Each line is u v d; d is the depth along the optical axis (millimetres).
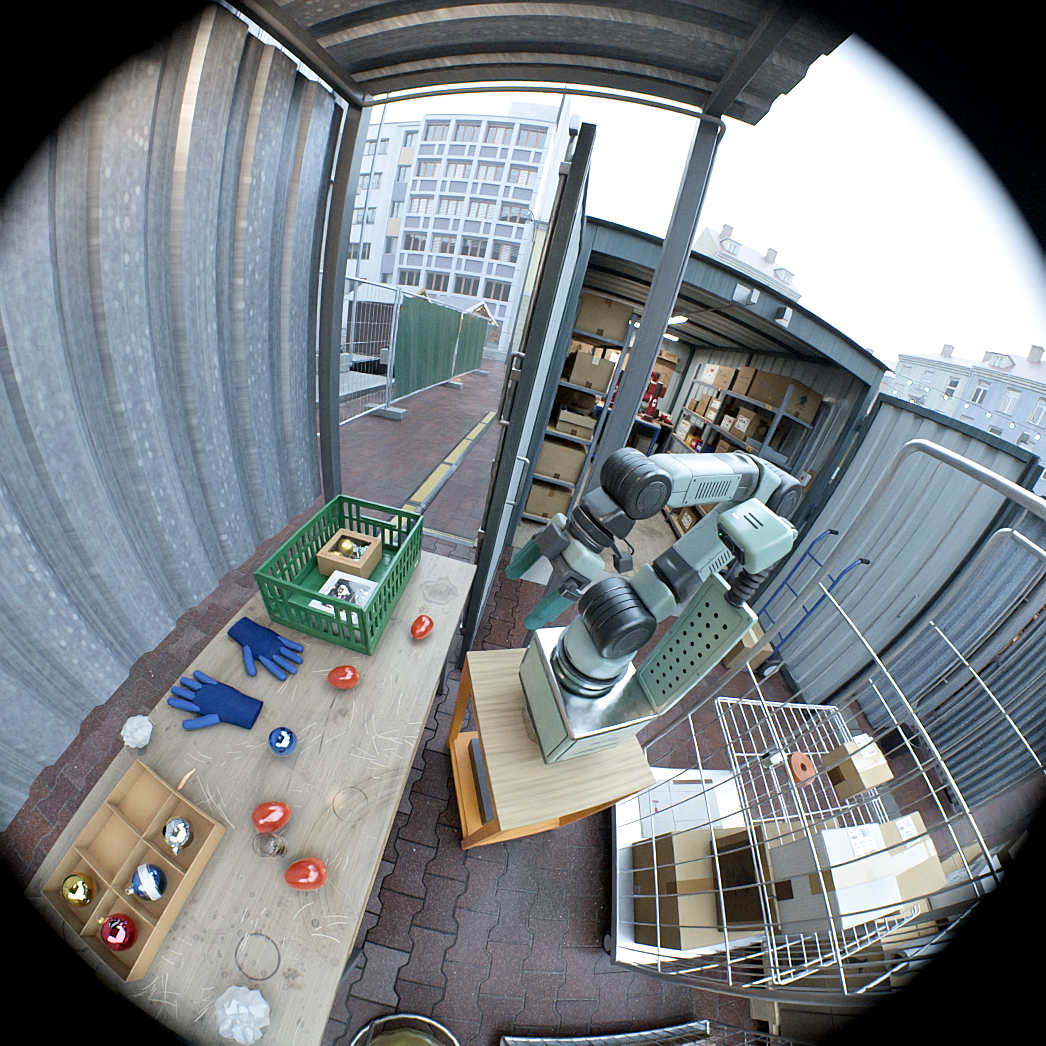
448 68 372
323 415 914
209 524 604
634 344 718
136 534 414
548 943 687
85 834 187
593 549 400
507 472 1022
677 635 541
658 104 354
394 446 3937
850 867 280
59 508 255
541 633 690
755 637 1947
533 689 679
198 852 282
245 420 632
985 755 799
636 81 345
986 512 745
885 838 329
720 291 1464
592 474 899
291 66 238
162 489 448
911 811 948
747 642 1893
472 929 706
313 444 948
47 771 488
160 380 389
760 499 437
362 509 2676
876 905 202
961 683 1205
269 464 754
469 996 505
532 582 2384
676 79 320
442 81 395
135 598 416
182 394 446
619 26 218
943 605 523
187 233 303
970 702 1100
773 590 2320
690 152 426
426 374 5906
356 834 409
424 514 2821
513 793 587
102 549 338
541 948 670
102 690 334
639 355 709
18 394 158
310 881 300
